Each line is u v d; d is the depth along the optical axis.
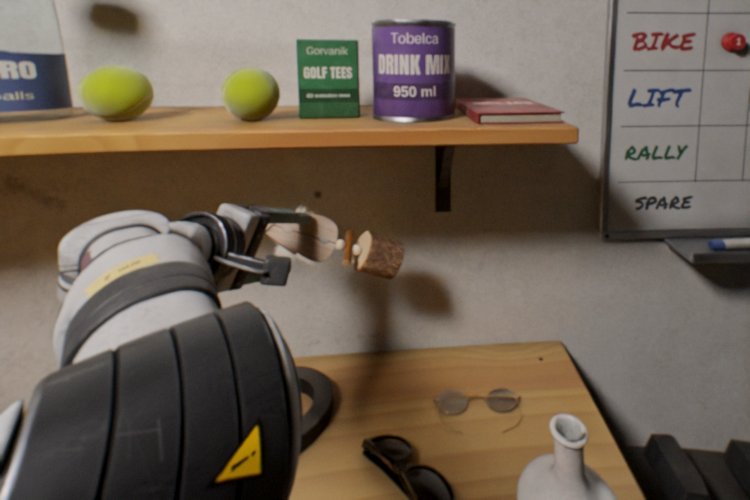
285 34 0.740
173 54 0.727
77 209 0.744
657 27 0.784
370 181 0.784
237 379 0.160
